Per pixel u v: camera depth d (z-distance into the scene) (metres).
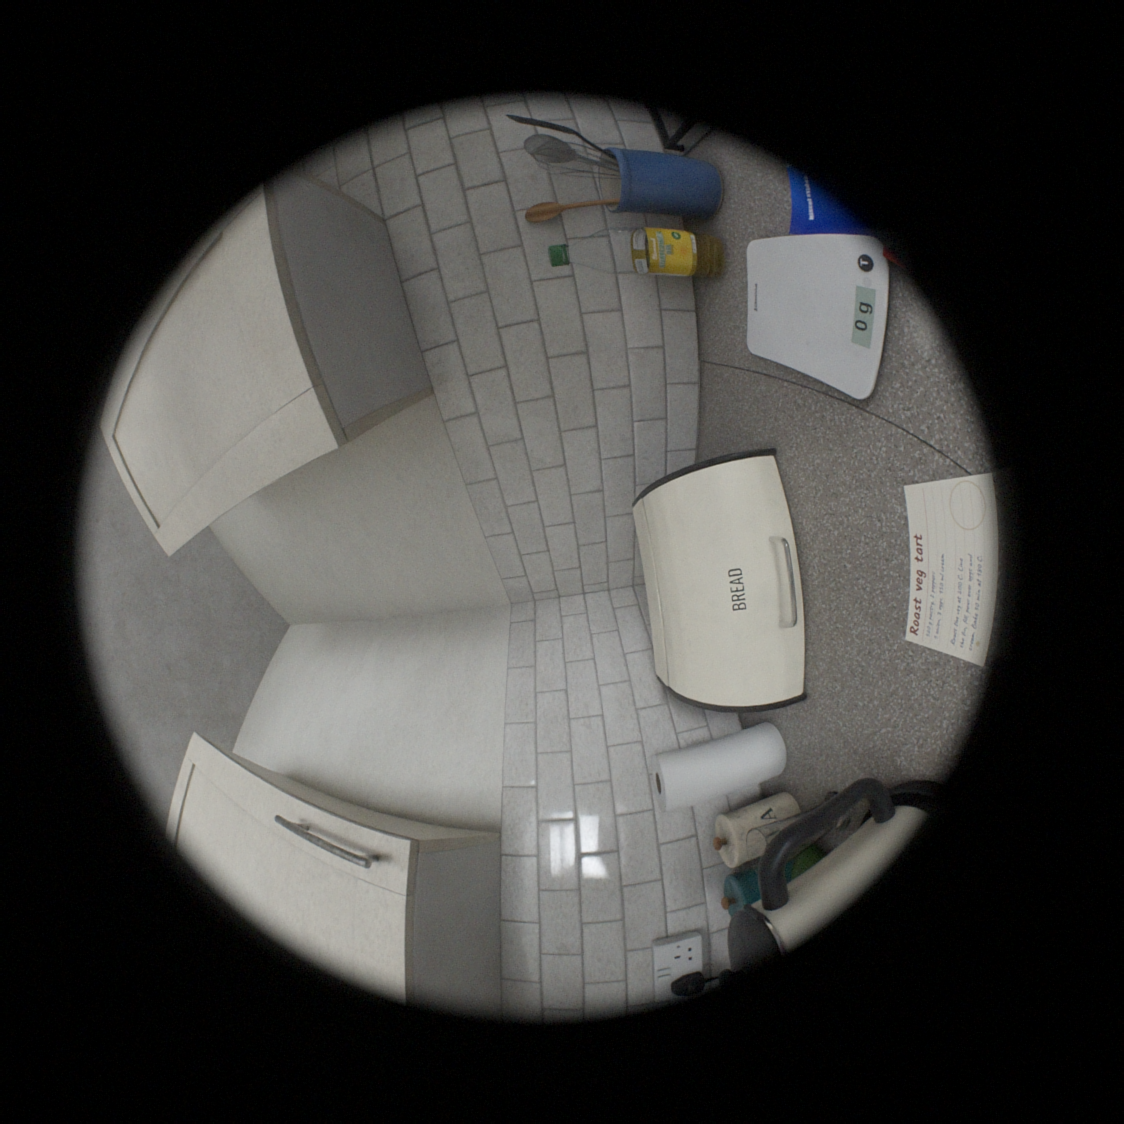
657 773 0.392
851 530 0.200
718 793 0.310
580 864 0.335
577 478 0.615
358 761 0.544
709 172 0.106
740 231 0.163
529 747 0.545
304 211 0.088
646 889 0.268
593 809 0.419
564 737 0.550
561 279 0.350
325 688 0.734
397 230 0.255
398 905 0.131
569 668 0.682
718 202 0.148
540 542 0.729
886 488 0.141
